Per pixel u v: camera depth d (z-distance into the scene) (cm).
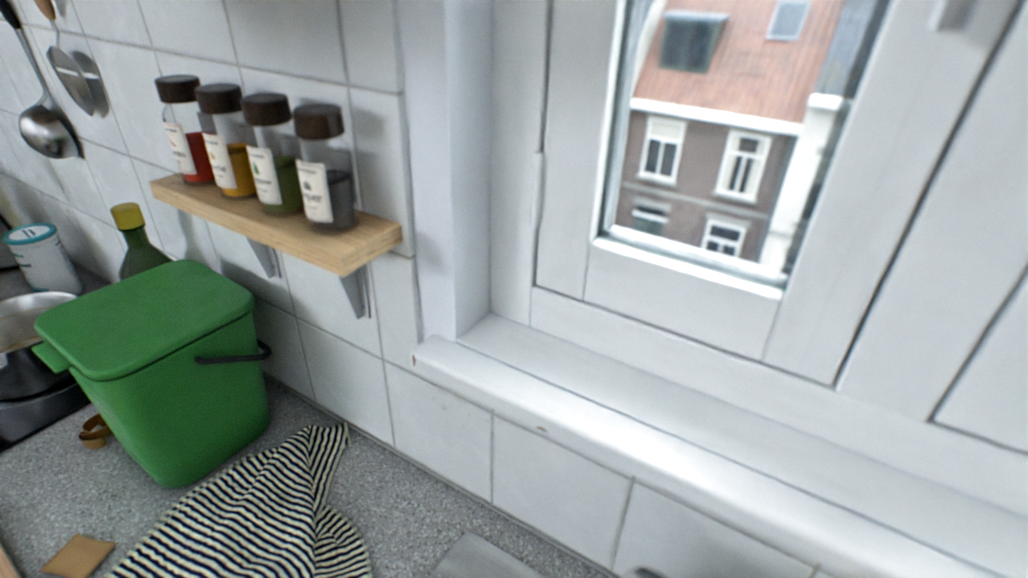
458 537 58.6
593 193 44.4
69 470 64.6
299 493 61.3
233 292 61.7
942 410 37.3
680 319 45.3
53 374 74.8
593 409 45.5
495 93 44.9
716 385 46.2
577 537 55.7
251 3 46.1
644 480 42.0
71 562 54.2
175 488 62.8
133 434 56.0
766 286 41.3
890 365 37.7
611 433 43.3
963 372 35.8
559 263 49.5
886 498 38.6
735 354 44.4
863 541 35.7
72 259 105.9
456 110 41.8
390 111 43.1
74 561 54.3
